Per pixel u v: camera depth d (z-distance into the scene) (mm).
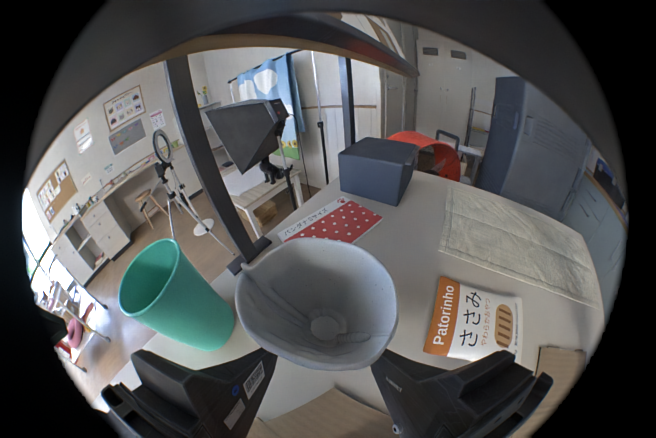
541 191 533
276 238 244
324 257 120
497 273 145
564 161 340
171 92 86
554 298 78
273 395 92
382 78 991
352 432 62
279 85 1207
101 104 733
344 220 249
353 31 65
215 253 1290
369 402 84
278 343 73
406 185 295
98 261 1019
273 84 1201
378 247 212
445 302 134
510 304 103
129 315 54
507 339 77
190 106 104
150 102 1418
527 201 627
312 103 1368
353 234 226
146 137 1577
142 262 101
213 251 1310
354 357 65
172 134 1920
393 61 126
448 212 243
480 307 113
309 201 309
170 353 106
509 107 542
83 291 676
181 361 103
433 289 155
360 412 76
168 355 103
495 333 87
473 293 127
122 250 1311
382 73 971
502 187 704
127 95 1050
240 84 1391
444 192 290
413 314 140
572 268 81
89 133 722
